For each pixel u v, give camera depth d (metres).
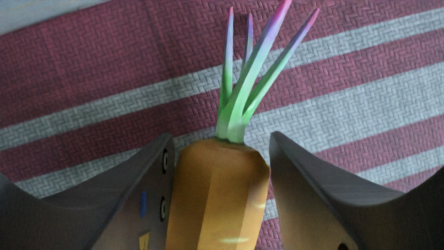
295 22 0.162
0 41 0.154
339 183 0.093
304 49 0.164
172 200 0.150
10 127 0.160
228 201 0.142
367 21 0.164
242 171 0.142
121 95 0.162
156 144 0.132
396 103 0.171
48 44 0.156
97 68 0.159
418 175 0.177
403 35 0.166
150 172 0.111
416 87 0.170
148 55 0.160
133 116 0.163
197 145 0.148
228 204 0.142
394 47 0.167
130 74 0.161
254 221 0.149
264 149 0.170
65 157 0.164
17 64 0.156
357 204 0.069
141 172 0.105
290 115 0.168
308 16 0.162
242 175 0.142
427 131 0.174
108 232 0.074
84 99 0.161
